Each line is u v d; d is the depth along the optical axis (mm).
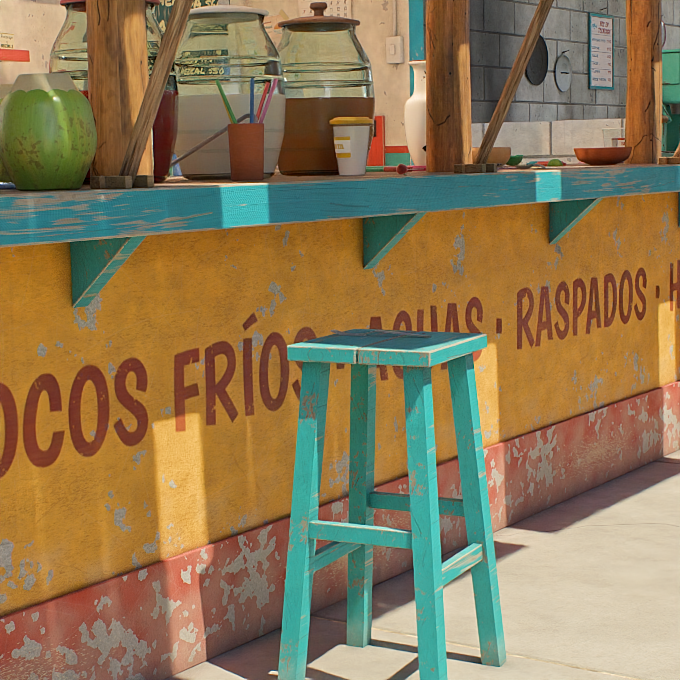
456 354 2599
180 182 2885
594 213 4177
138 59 2630
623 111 10979
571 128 7780
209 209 2514
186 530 2799
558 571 3405
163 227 2422
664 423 4634
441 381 3537
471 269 3628
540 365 3953
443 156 3570
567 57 10155
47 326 2481
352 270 3208
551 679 2710
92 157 2388
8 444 2421
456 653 2862
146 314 2679
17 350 2429
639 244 4441
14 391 2428
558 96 10112
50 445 2498
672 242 4646
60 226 2233
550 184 3536
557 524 3834
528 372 3899
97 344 2580
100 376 2588
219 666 2818
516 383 3847
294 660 2656
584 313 4156
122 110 2619
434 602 2530
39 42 5747
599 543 3640
